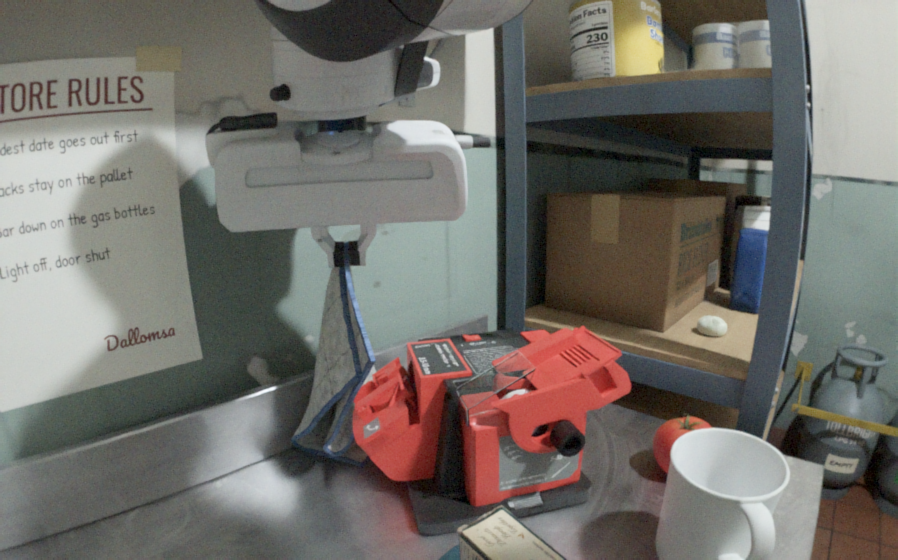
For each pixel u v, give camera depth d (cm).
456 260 65.5
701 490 24.0
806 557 25.6
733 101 42.5
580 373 34.4
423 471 38.9
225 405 39.9
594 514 35.2
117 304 34.0
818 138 137.4
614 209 64.1
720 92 43.3
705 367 51.1
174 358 38.6
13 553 23.6
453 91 59.8
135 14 30.1
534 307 77.1
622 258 64.7
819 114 134.8
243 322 43.7
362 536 33.5
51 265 29.1
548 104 59.9
